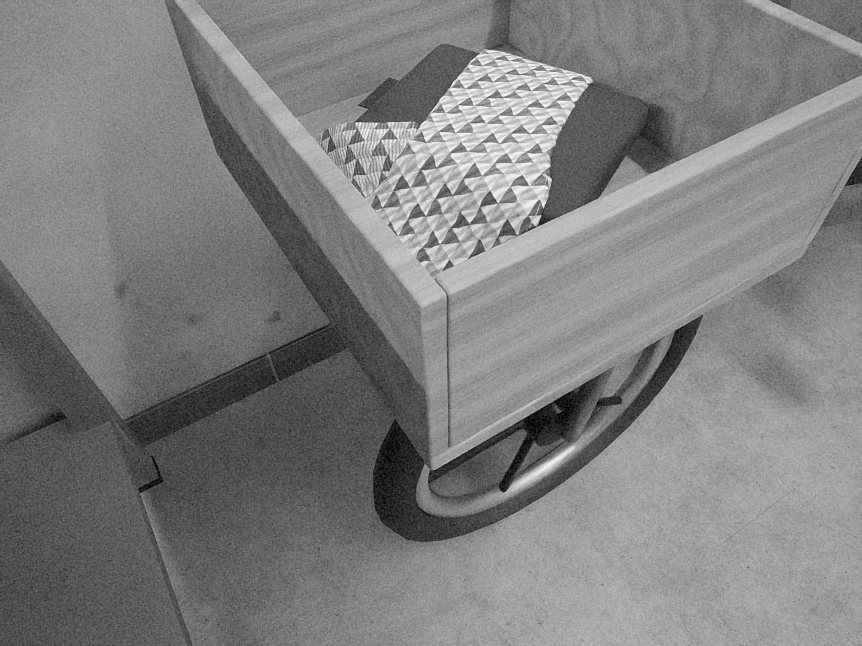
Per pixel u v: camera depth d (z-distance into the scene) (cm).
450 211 39.4
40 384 80.3
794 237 40.8
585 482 104.5
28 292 80.6
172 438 111.5
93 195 76.7
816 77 37.0
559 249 26.7
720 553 96.8
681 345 89.4
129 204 80.0
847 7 138.2
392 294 26.7
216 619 92.6
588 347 35.0
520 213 37.8
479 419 33.6
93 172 74.9
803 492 102.5
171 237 86.4
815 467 105.2
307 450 109.4
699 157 29.3
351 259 30.1
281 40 48.9
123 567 77.7
